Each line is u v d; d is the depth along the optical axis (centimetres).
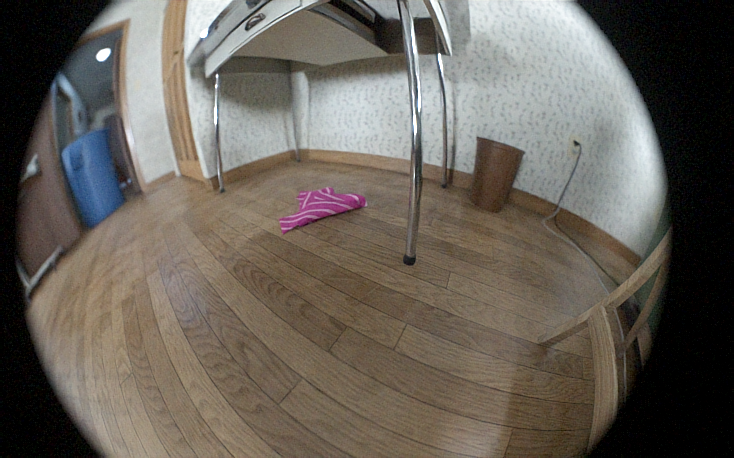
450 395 18.6
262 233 54.1
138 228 62.8
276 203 71.0
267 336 28.3
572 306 22.9
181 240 52.5
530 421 9.8
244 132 95.8
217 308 32.2
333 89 93.3
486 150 52.5
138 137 101.1
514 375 17.6
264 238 52.0
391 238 50.2
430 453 12.0
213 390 18.9
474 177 63.5
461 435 13.0
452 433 13.7
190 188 103.9
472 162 74.5
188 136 91.3
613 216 28.1
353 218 59.3
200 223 61.5
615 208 26.0
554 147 44.3
